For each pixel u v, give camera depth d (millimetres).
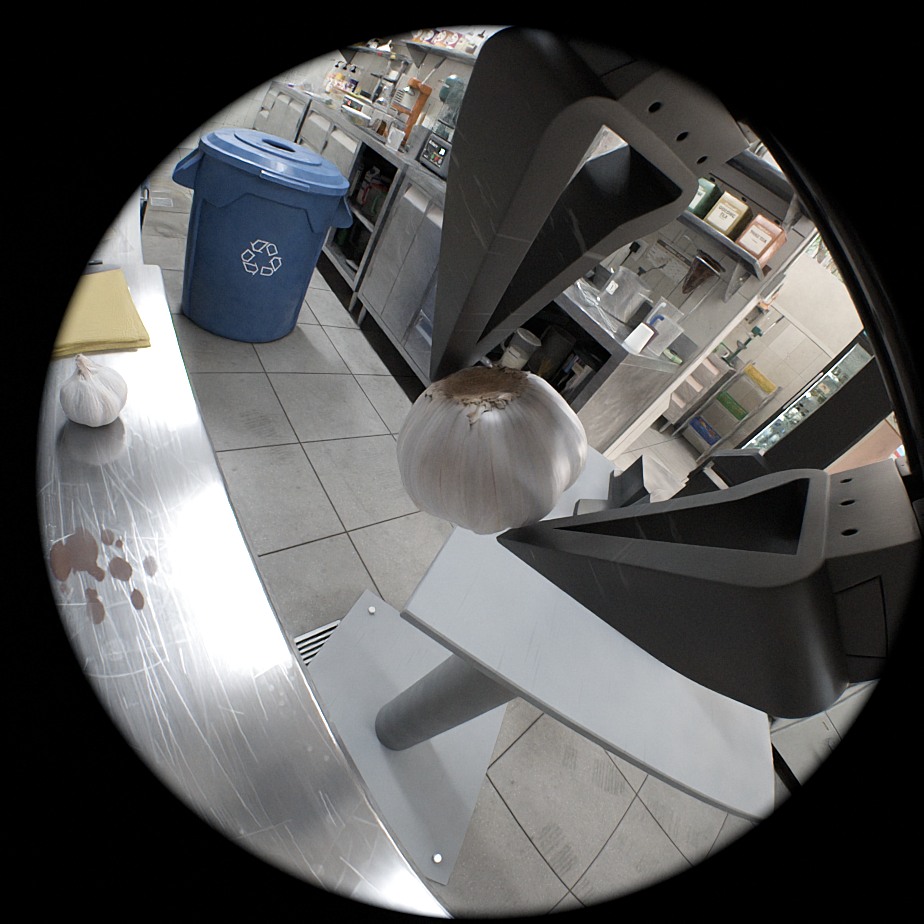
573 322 1874
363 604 1093
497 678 278
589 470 565
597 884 849
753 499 74
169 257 1680
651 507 89
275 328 1612
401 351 1860
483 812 880
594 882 851
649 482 510
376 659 1008
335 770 197
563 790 1014
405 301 1786
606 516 94
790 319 3300
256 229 1240
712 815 1162
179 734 169
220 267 1308
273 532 1106
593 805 1020
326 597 1063
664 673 361
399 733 802
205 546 241
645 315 1630
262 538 1076
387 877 170
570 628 340
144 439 263
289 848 159
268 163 1097
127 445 252
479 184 59
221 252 1271
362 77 2697
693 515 79
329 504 1272
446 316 86
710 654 51
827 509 54
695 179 68
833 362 2670
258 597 239
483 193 59
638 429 2194
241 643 216
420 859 735
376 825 187
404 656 1052
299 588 1039
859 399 276
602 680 318
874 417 271
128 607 193
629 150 75
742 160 1203
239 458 1204
